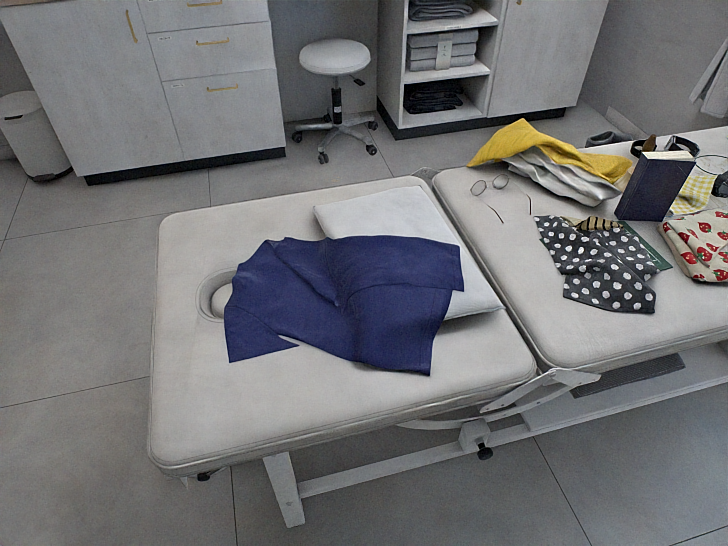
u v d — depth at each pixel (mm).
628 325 999
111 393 1604
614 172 1337
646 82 2533
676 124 2404
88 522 1323
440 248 1036
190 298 1056
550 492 1372
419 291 967
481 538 1290
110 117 2154
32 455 1456
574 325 998
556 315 1017
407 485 1390
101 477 1409
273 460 1005
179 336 986
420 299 958
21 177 2486
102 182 2429
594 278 1058
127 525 1317
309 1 2443
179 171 2496
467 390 914
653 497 1359
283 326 993
